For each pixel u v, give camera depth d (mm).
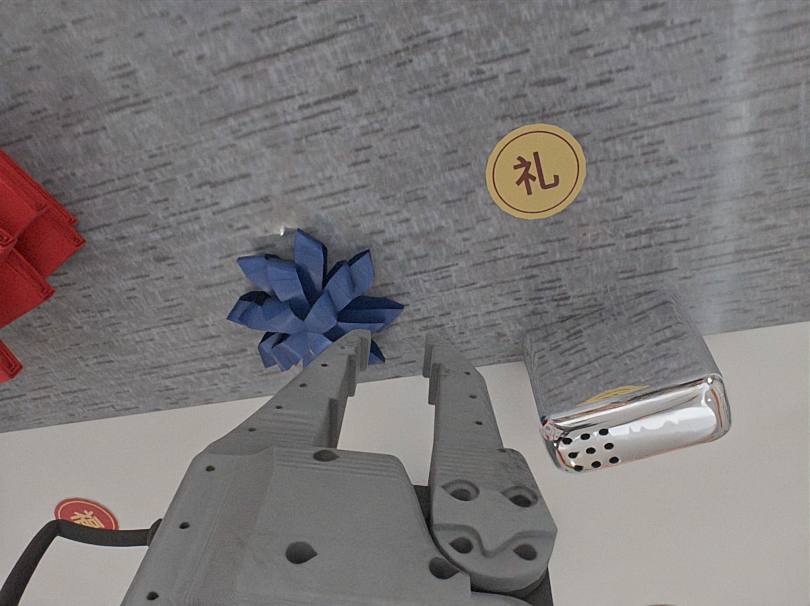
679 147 231
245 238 263
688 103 223
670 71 218
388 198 249
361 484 103
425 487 114
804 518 327
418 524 97
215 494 108
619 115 227
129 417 322
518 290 267
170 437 327
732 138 228
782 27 208
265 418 135
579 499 331
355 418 312
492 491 104
